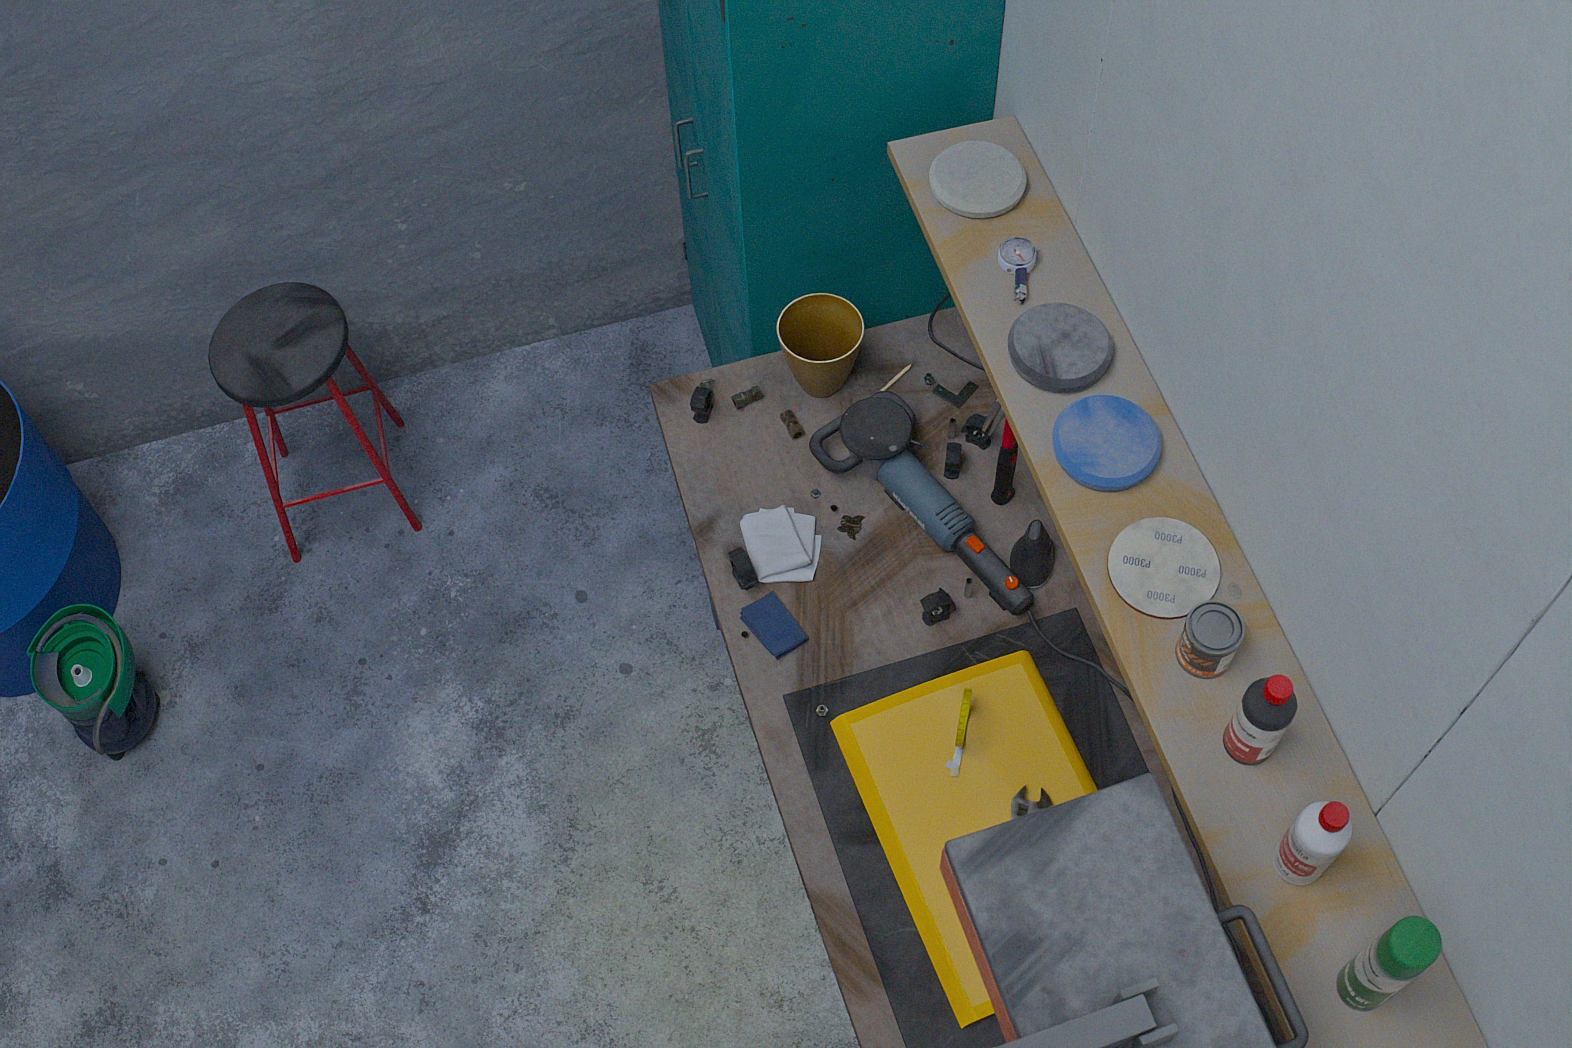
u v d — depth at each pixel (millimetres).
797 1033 2824
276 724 3105
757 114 2371
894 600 2456
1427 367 1461
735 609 2424
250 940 2805
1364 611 1710
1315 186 1589
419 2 2847
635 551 3454
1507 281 1296
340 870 2925
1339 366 1635
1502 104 1238
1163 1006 1428
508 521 3472
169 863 2879
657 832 3055
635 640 3319
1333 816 1613
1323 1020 1632
